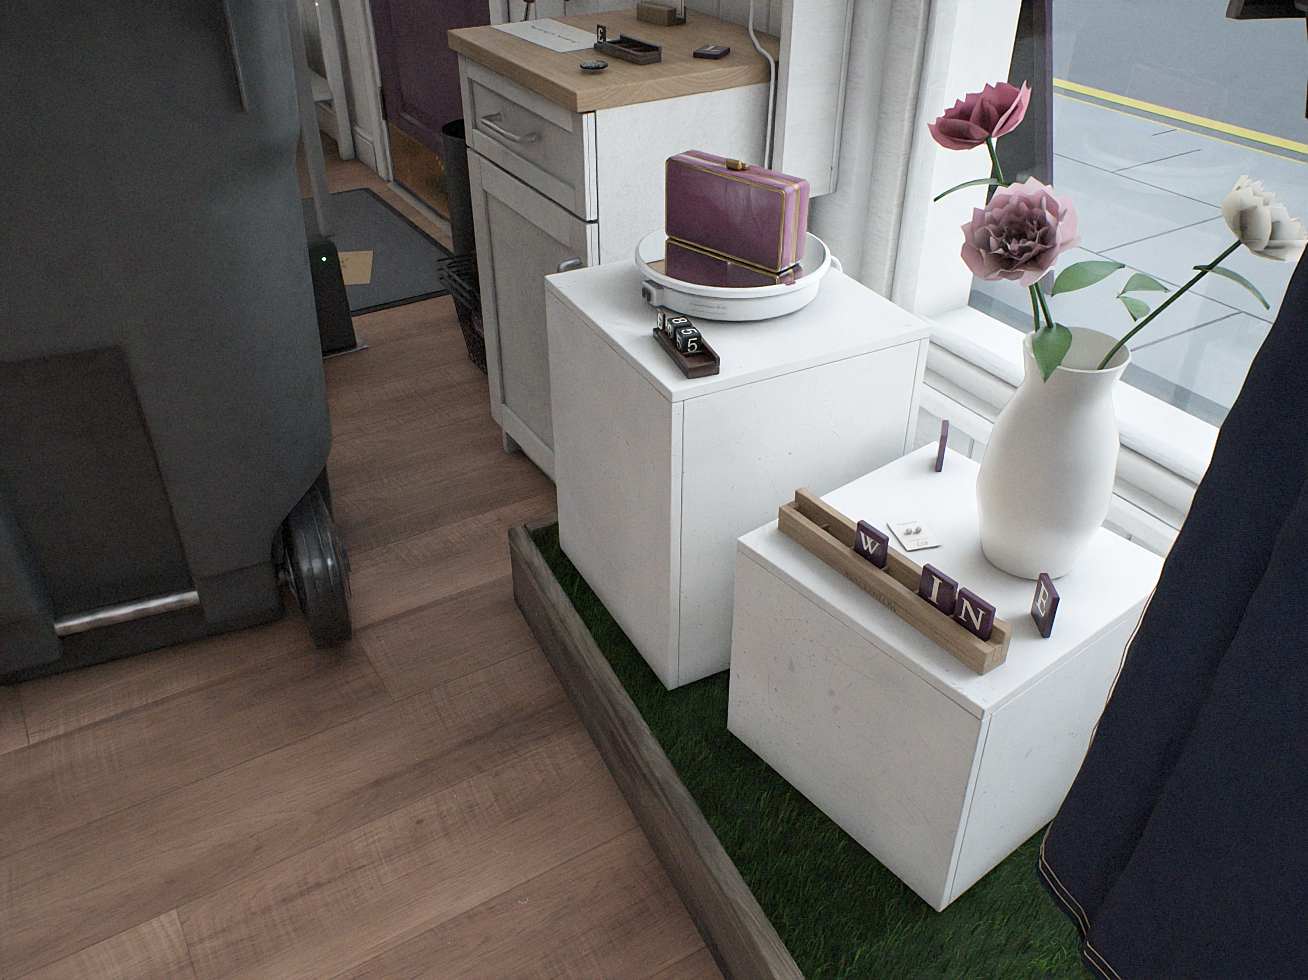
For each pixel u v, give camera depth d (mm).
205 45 1228
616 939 1340
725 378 1251
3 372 1351
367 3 3327
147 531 1622
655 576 1409
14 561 1475
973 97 1065
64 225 1272
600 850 1446
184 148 1276
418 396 2445
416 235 3223
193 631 1756
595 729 1573
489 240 1958
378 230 3254
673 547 1345
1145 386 1758
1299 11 416
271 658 1747
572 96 1506
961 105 1078
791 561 1216
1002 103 1072
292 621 1820
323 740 1604
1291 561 611
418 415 2376
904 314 1389
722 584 1419
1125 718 768
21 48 1166
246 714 1647
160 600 1651
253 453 1523
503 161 1794
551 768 1560
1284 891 640
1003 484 1136
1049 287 2878
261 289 1418
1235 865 675
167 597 1654
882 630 1122
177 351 1401
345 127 3755
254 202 1361
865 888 1238
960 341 1753
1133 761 770
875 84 1654
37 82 1188
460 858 1436
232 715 1646
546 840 1459
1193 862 713
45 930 1354
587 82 1537
